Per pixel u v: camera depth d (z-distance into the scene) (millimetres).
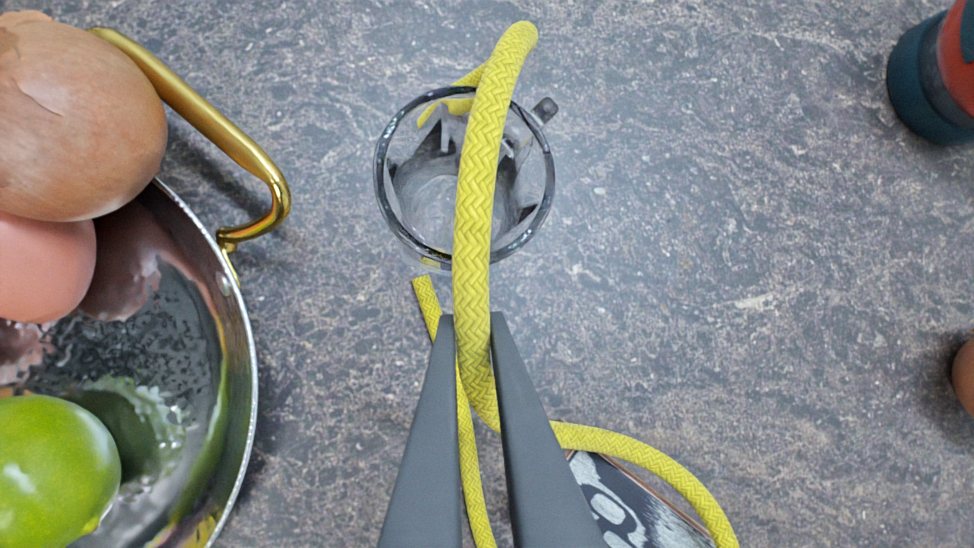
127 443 258
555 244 294
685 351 300
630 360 295
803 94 320
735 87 315
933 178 328
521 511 93
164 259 265
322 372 274
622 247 299
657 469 222
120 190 199
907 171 326
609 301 296
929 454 315
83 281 236
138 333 262
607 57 306
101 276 261
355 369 276
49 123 172
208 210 272
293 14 284
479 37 297
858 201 320
